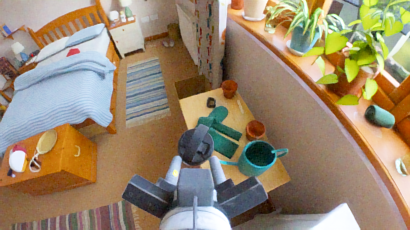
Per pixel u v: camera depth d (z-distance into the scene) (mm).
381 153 285
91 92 1263
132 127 1642
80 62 1352
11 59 1861
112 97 1767
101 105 1351
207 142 268
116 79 2069
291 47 552
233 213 132
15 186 894
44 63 1786
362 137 321
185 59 2323
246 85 974
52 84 1335
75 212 1106
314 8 507
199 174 137
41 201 1141
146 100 1862
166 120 1667
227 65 1176
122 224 1065
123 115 1753
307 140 565
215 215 113
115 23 2120
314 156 542
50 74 1368
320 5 474
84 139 1334
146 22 2531
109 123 1418
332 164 454
